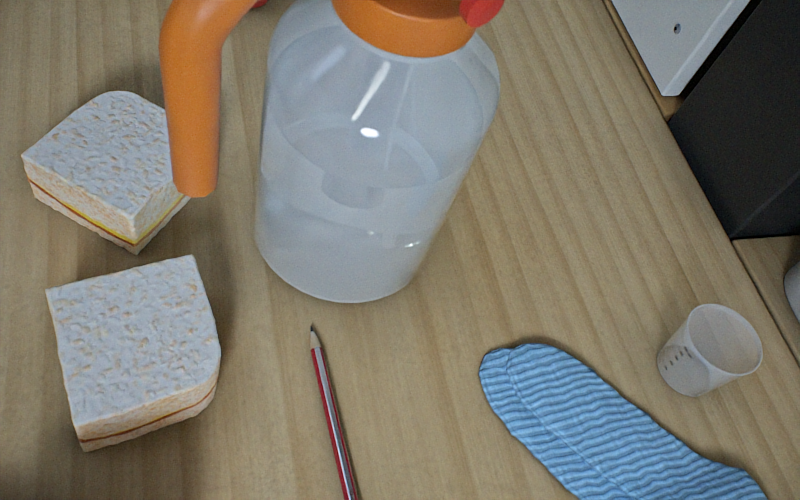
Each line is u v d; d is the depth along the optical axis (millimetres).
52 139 456
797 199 561
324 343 463
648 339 516
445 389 463
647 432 469
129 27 579
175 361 393
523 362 475
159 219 473
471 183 563
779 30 539
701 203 601
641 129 637
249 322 461
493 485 436
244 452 417
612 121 635
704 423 489
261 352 452
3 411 404
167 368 391
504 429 457
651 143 629
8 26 554
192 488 401
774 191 550
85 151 456
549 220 559
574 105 637
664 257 561
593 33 697
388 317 483
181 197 487
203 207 501
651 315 529
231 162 527
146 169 458
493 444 450
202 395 404
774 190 550
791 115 532
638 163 613
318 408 439
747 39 567
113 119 474
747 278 566
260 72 582
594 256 548
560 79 652
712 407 497
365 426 439
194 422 420
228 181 517
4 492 383
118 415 374
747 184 573
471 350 482
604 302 526
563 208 568
